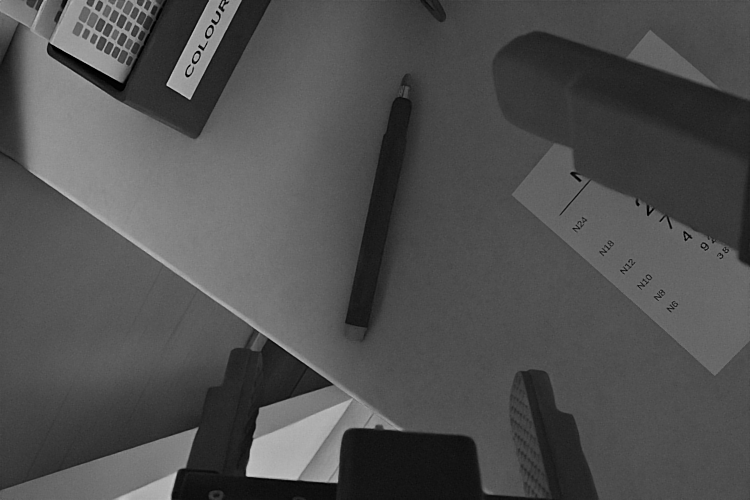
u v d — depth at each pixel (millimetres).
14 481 859
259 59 413
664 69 360
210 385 1259
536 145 385
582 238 388
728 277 373
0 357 685
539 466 231
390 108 400
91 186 456
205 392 1259
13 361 707
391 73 396
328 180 417
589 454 411
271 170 425
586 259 389
